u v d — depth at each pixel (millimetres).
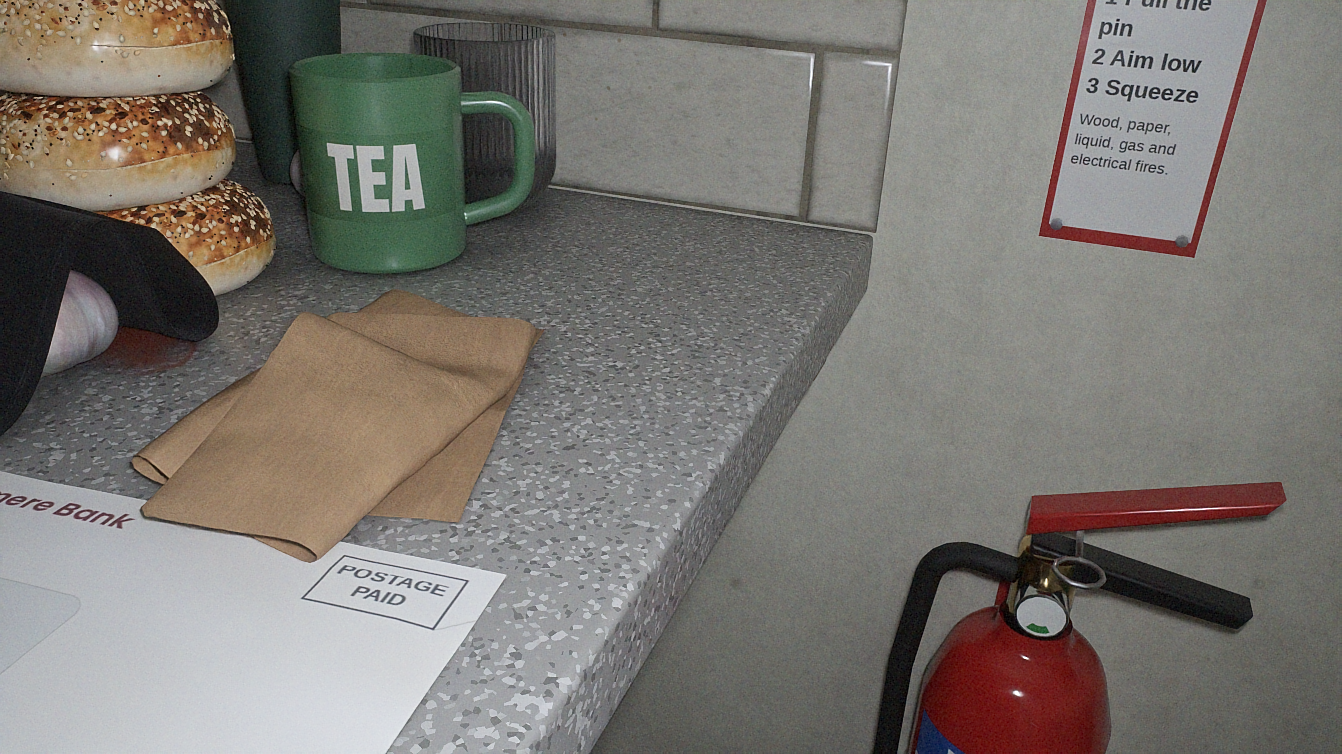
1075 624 663
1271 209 527
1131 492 538
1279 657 622
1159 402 587
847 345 644
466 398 363
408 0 655
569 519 324
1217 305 555
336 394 341
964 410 632
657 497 337
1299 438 567
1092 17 521
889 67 564
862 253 577
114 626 268
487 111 517
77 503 318
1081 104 539
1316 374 551
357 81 467
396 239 502
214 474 306
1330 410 555
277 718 241
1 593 278
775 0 572
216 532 308
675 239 581
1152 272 560
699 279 524
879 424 657
